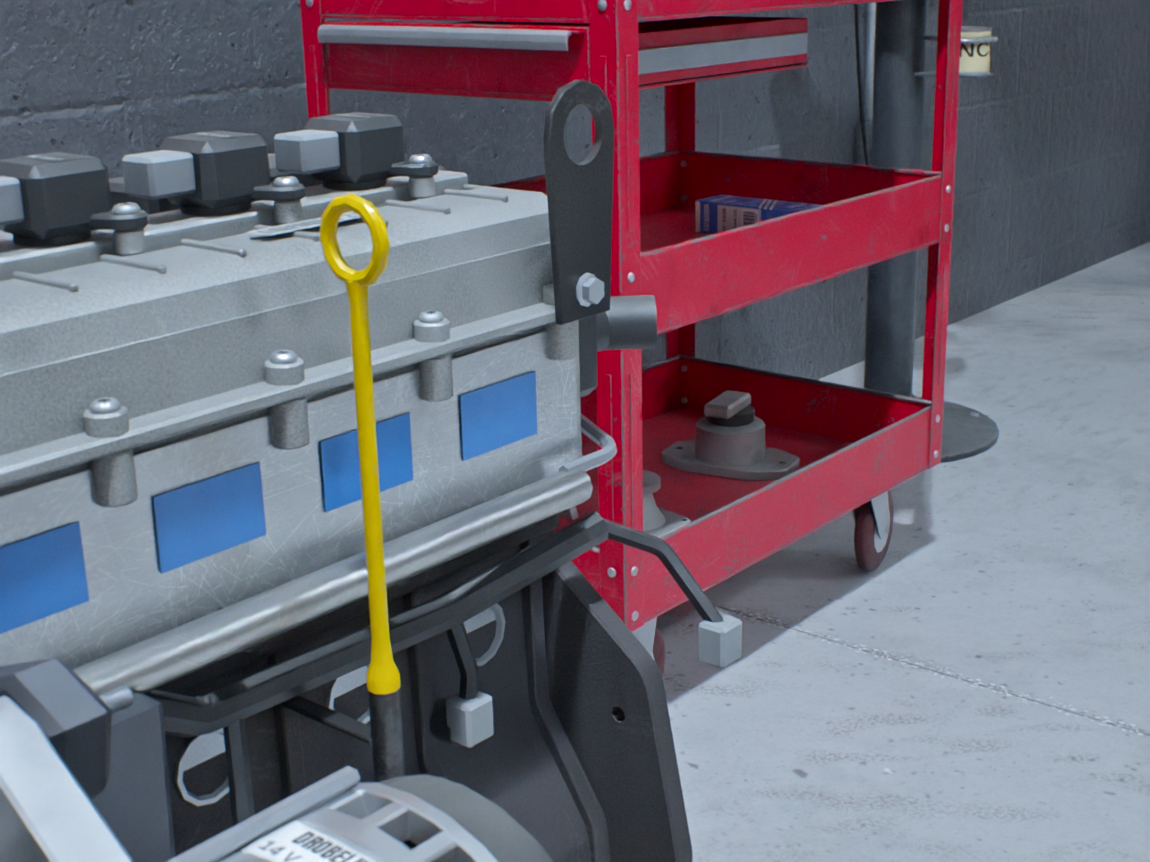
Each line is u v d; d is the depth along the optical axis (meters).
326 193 0.807
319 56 1.778
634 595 1.692
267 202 0.783
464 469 0.790
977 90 3.515
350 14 1.733
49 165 0.671
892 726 1.799
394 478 0.751
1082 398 3.032
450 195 0.829
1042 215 3.907
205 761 0.721
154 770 0.620
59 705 0.491
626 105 1.532
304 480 0.708
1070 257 4.090
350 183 0.813
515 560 0.829
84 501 0.620
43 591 0.611
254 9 1.961
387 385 0.738
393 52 1.705
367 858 0.468
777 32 1.797
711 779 1.696
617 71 1.513
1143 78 4.267
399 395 0.745
